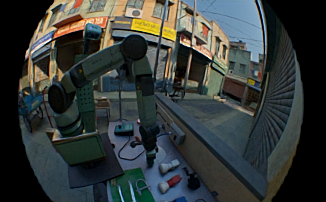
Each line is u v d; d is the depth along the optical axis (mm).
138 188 289
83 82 201
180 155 544
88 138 238
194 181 295
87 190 399
